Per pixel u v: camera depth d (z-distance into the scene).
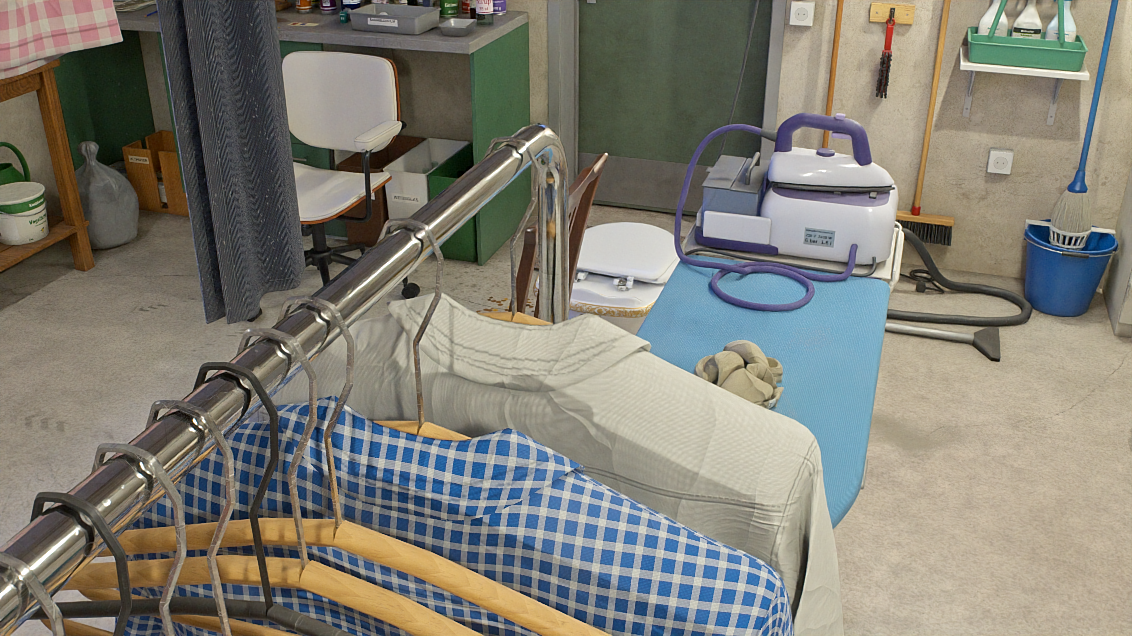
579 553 0.627
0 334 3.776
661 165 4.693
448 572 0.555
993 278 4.172
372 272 0.549
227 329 3.806
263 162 1.660
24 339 3.742
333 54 3.874
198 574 0.560
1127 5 3.632
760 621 0.618
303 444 0.500
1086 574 2.611
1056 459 3.059
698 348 1.810
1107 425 3.218
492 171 0.688
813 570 0.766
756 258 2.129
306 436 0.497
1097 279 3.796
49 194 4.711
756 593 0.614
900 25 3.914
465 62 4.560
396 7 4.150
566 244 0.852
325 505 0.672
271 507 0.690
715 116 4.516
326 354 0.846
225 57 1.559
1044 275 3.825
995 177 4.039
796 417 1.614
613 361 0.758
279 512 0.688
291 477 0.512
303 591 0.716
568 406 0.775
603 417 0.768
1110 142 3.845
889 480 2.975
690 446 0.758
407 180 4.252
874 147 4.144
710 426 0.754
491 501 0.634
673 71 4.490
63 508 0.366
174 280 4.181
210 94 1.498
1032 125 3.912
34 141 4.581
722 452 0.753
